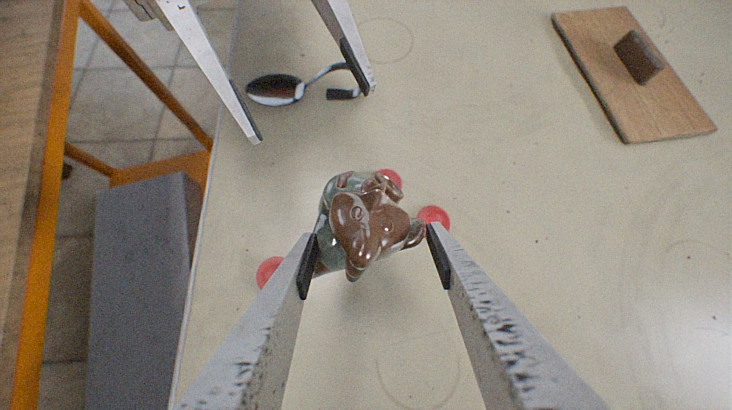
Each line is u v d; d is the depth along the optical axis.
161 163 0.928
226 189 0.264
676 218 0.263
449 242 0.105
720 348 0.223
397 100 0.308
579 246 0.251
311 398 0.204
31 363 0.275
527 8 0.370
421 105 0.306
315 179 0.270
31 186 0.319
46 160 0.346
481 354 0.070
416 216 0.255
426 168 0.277
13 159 0.323
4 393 0.248
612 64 0.322
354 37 0.146
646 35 0.341
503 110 0.306
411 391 0.207
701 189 0.276
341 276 0.237
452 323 0.225
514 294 0.234
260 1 0.363
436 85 0.317
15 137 0.334
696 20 0.369
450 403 0.205
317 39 0.340
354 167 0.276
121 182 0.899
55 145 0.364
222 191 0.263
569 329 0.225
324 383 0.208
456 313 0.092
